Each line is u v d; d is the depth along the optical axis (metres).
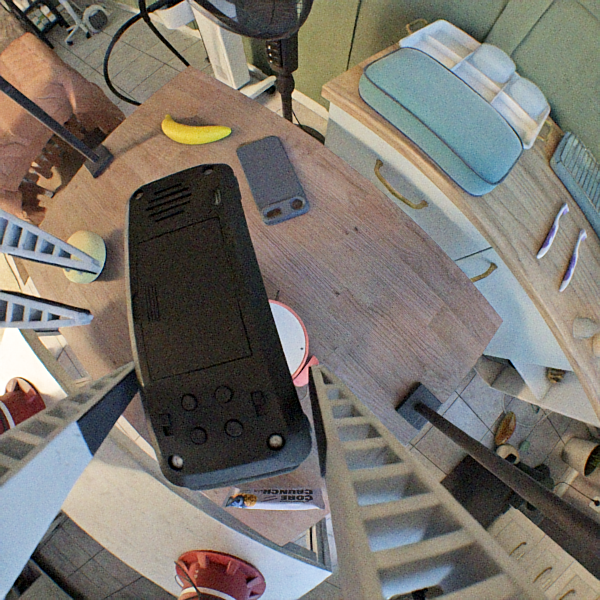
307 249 0.429
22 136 0.694
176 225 0.101
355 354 0.419
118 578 1.082
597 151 0.380
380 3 0.500
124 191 0.440
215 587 0.330
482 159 0.328
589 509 0.816
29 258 0.078
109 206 0.439
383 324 0.421
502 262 0.451
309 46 0.856
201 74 0.456
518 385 0.898
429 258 0.427
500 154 0.328
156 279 0.094
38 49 0.646
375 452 0.056
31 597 0.767
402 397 0.414
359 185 0.435
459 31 0.401
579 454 0.965
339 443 0.057
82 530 1.110
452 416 1.152
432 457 1.140
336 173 0.437
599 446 0.915
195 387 0.082
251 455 0.076
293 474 0.407
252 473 0.079
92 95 0.832
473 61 0.420
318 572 0.401
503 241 0.395
